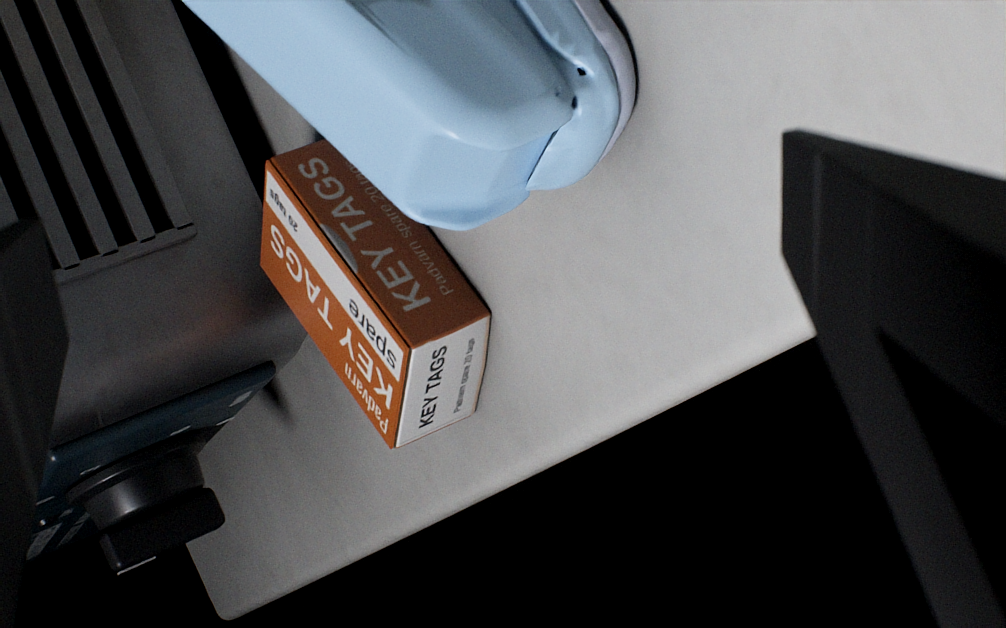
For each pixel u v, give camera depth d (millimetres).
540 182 299
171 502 479
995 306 82
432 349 369
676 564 2022
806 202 110
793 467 1821
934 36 232
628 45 297
